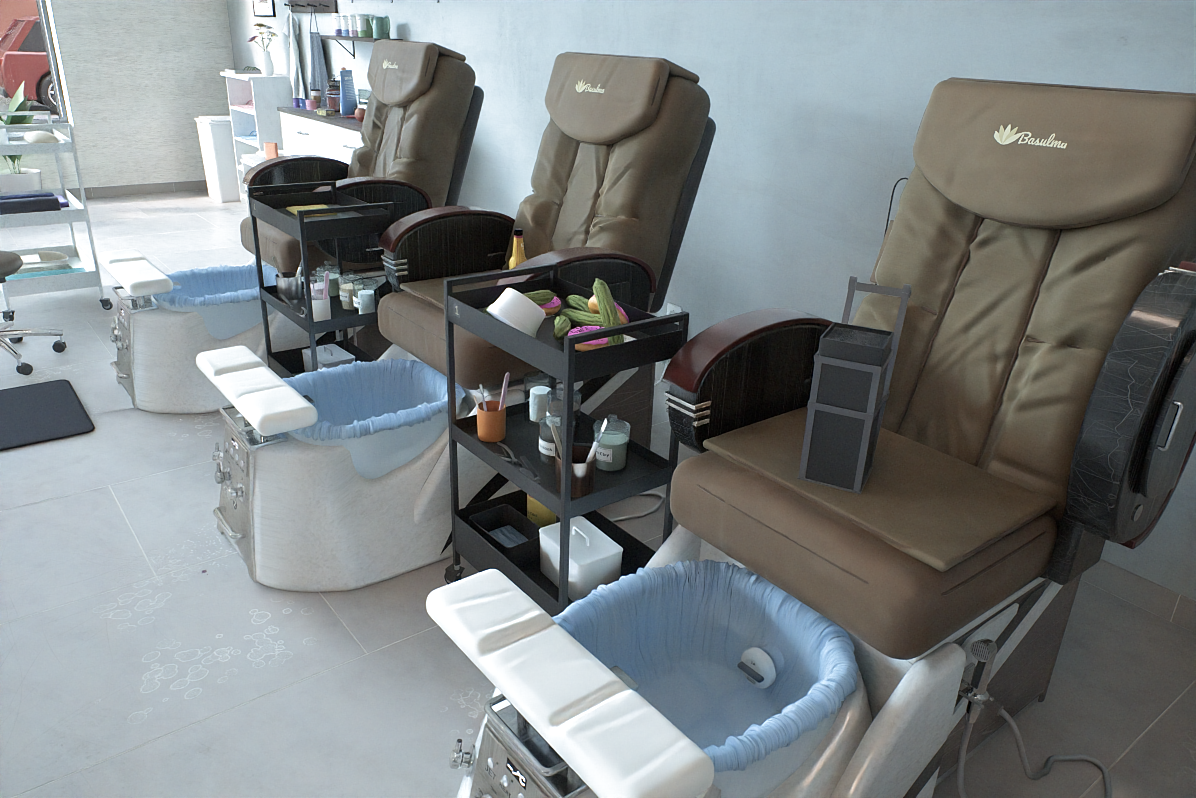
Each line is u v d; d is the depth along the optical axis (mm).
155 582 2333
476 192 4738
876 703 1580
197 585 2328
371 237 3451
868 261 2856
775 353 1903
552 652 1346
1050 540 1605
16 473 2855
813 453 1625
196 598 2275
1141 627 2307
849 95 2781
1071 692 2063
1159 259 1554
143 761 1772
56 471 2877
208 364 2406
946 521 1525
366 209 2836
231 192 7180
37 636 2115
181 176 7528
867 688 1589
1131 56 2135
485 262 3016
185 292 3666
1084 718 1984
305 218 3010
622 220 2609
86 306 4506
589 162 2765
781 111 3006
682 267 3568
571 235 2802
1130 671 2141
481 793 1445
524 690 1271
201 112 7460
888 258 1930
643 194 2592
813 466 1634
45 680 1976
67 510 2654
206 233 6129
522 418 2278
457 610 1423
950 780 1802
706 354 1792
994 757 1865
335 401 2714
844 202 2881
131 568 2388
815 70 2862
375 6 5211
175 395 3305
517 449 2108
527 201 2931
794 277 3115
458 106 3624
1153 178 1522
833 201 2915
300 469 2263
